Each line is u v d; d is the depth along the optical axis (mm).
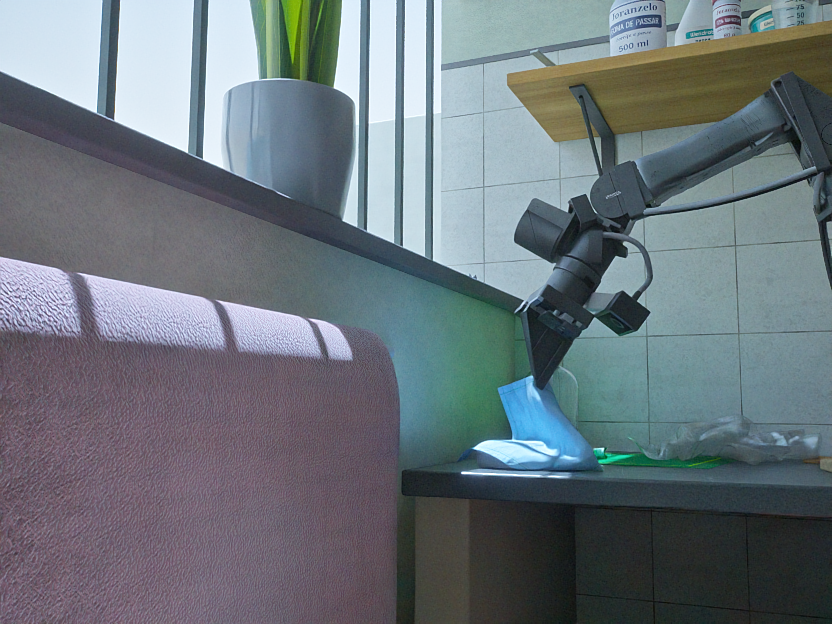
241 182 727
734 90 1288
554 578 1305
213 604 531
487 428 1374
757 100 977
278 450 606
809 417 1324
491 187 1590
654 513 1405
